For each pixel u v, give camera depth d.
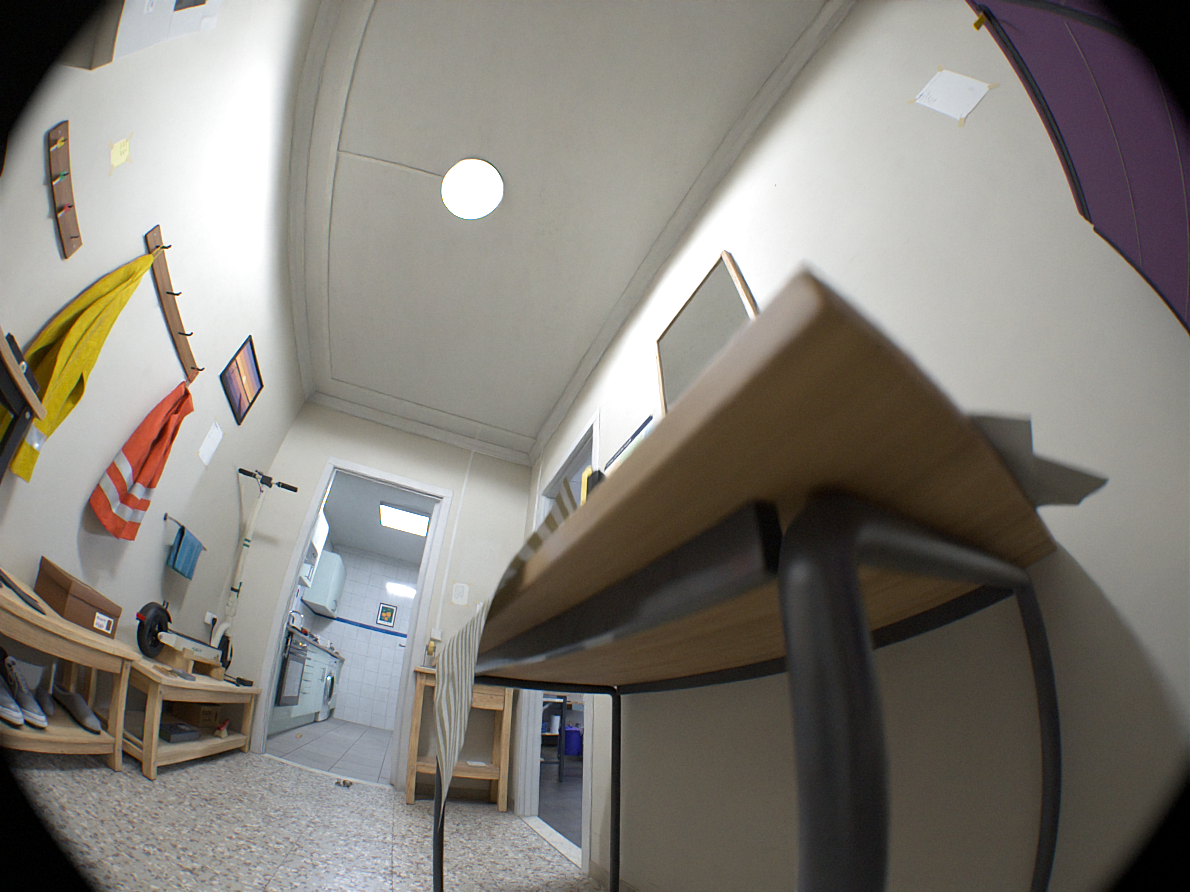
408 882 0.633
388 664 4.777
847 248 0.776
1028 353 0.370
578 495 3.858
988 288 0.440
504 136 1.394
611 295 2.105
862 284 0.722
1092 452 0.259
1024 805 0.168
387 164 1.422
